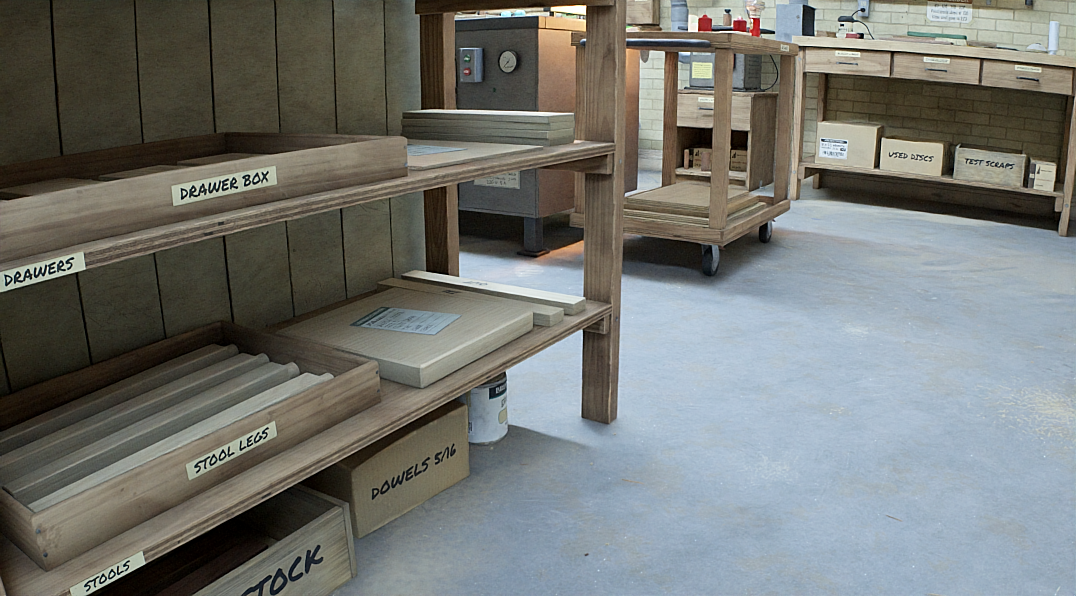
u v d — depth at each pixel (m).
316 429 0.971
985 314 2.282
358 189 0.903
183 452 0.798
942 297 2.457
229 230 0.758
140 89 1.113
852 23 4.194
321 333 1.234
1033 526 1.170
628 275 2.685
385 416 1.028
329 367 1.095
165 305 1.223
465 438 1.354
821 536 1.187
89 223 0.652
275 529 1.154
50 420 0.901
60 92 1.000
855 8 4.345
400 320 1.294
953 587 1.038
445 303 1.388
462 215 3.721
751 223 2.734
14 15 0.914
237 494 0.827
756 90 4.510
